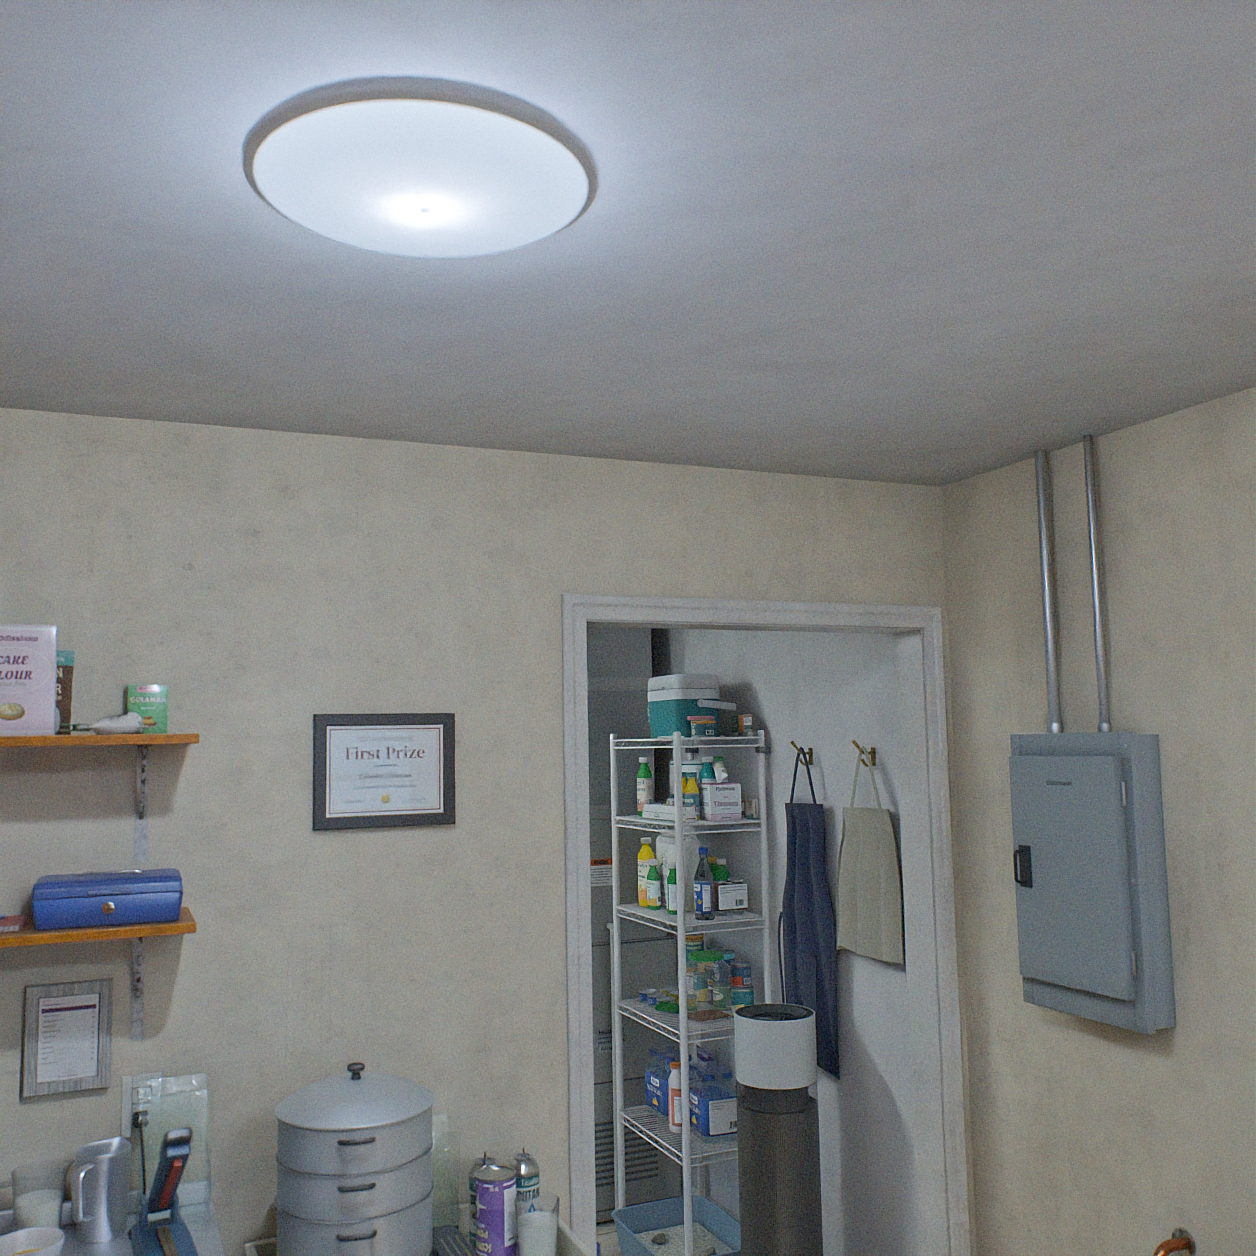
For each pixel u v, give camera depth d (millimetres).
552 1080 2621
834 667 3669
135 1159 2278
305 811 2466
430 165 1279
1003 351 2090
